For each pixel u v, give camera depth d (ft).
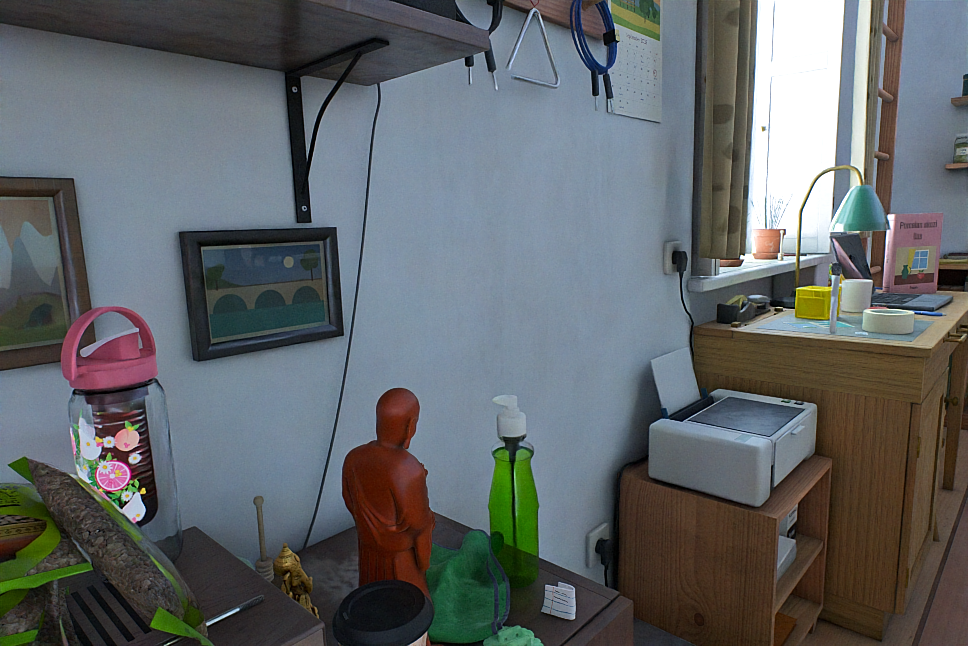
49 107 1.967
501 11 3.183
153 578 1.286
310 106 2.636
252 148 2.466
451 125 3.242
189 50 2.190
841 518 4.994
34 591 1.291
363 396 2.977
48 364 2.025
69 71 1.997
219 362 2.444
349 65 2.271
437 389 3.337
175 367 2.322
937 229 7.145
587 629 2.147
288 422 2.692
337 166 2.759
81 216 2.057
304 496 2.784
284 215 2.592
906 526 4.693
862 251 7.124
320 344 2.776
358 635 1.578
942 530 6.648
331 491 2.889
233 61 2.348
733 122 4.655
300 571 2.055
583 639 2.096
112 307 1.729
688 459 4.331
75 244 2.000
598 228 4.356
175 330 2.310
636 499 4.656
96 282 2.106
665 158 4.986
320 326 2.720
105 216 2.108
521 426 2.303
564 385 4.218
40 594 1.297
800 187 8.227
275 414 2.643
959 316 5.662
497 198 3.554
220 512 2.501
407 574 1.869
